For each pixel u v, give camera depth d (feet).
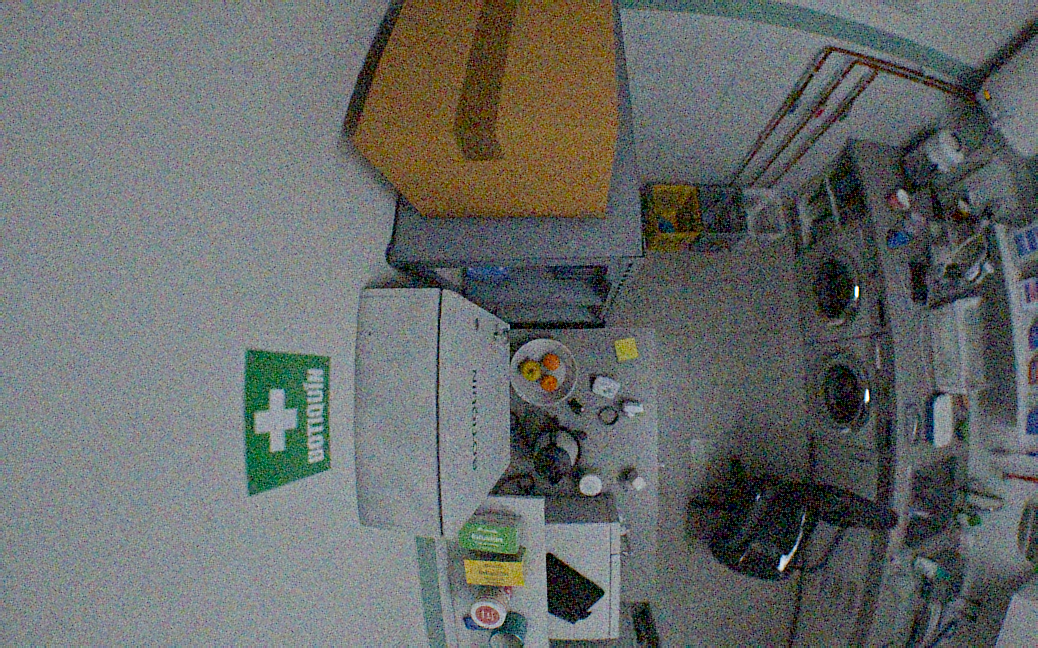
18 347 0.196
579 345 4.559
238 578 0.654
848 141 5.325
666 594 6.182
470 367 1.940
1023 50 2.021
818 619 4.804
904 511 3.807
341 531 1.270
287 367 1.123
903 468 3.984
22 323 0.212
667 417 7.129
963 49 2.782
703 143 5.925
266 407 0.985
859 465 4.996
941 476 4.148
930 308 4.547
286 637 0.727
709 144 5.947
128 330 0.505
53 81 0.220
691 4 3.248
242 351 0.917
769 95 4.579
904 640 3.108
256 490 0.853
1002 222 3.590
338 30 1.306
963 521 3.429
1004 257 3.156
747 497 5.257
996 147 3.504
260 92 0.932
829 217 6.741
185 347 0.689
